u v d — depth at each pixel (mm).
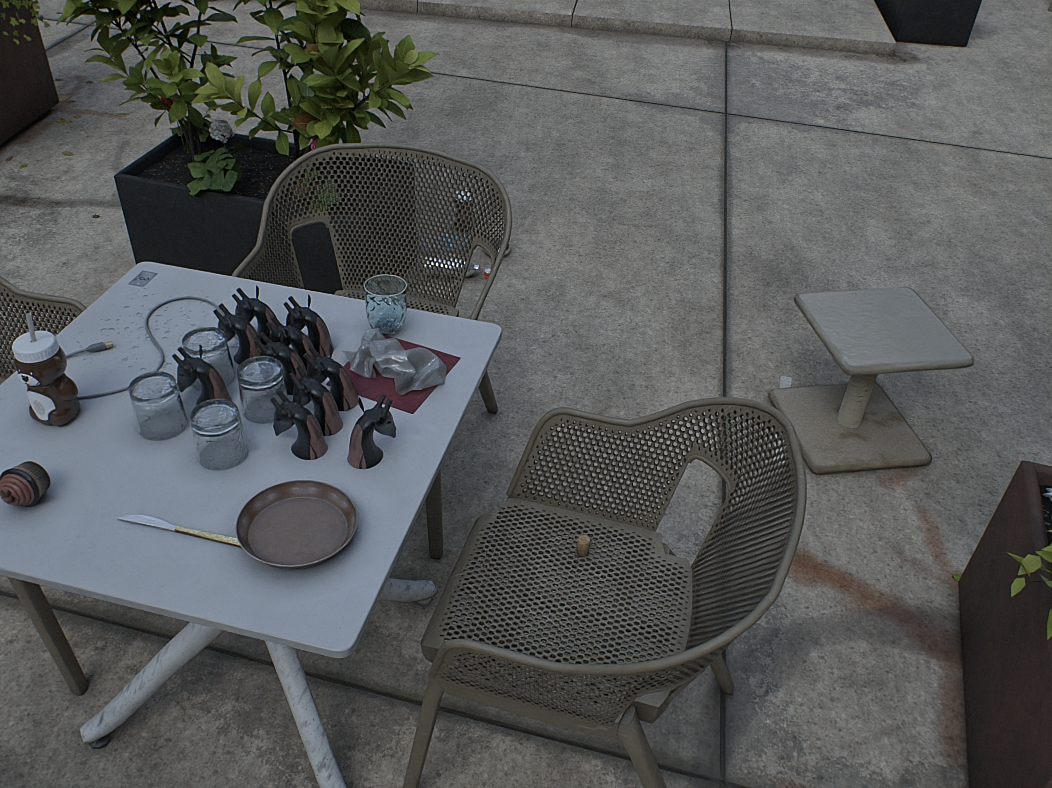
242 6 5653
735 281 3413
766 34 5476
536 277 3377
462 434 2693
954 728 2015
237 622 1264
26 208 3615
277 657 1825
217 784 1849
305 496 1443
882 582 2326
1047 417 2868
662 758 1932
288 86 2843
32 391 1509
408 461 1524
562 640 1615
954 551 2418
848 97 4896
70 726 1933
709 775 1907
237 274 2106
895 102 4868
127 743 1909
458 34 5418
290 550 1356
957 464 2682
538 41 5381
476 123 4431
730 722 2004
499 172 4032
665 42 5460
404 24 5517
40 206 3632
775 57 5336
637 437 1769
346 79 2701
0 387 1627
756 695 2058
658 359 3018
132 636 2110
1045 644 1664
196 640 1859
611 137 4370
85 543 1360
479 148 4214
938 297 3385
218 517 1411
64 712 1957
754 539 1528
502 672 1557
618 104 4689
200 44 2825
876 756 1956
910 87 5050
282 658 1825
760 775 1912
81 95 4495
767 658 2136
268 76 4786
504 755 1923
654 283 3379
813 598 2277
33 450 1508
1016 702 1735
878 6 6128
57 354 1497
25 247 3392
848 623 2223
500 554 1758
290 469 1498
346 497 1421
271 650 1833
